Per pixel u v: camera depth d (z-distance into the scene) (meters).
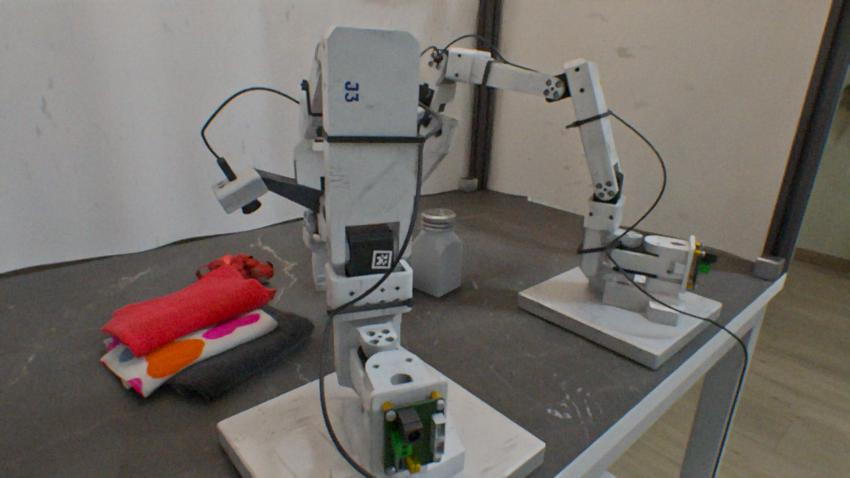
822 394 1.642
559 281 0.593
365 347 0.311
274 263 0.657
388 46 0.270
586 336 0.503
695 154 0.776
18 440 0.346
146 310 0.457
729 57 0.716
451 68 0.542
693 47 0.742
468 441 0.337
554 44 0.928
